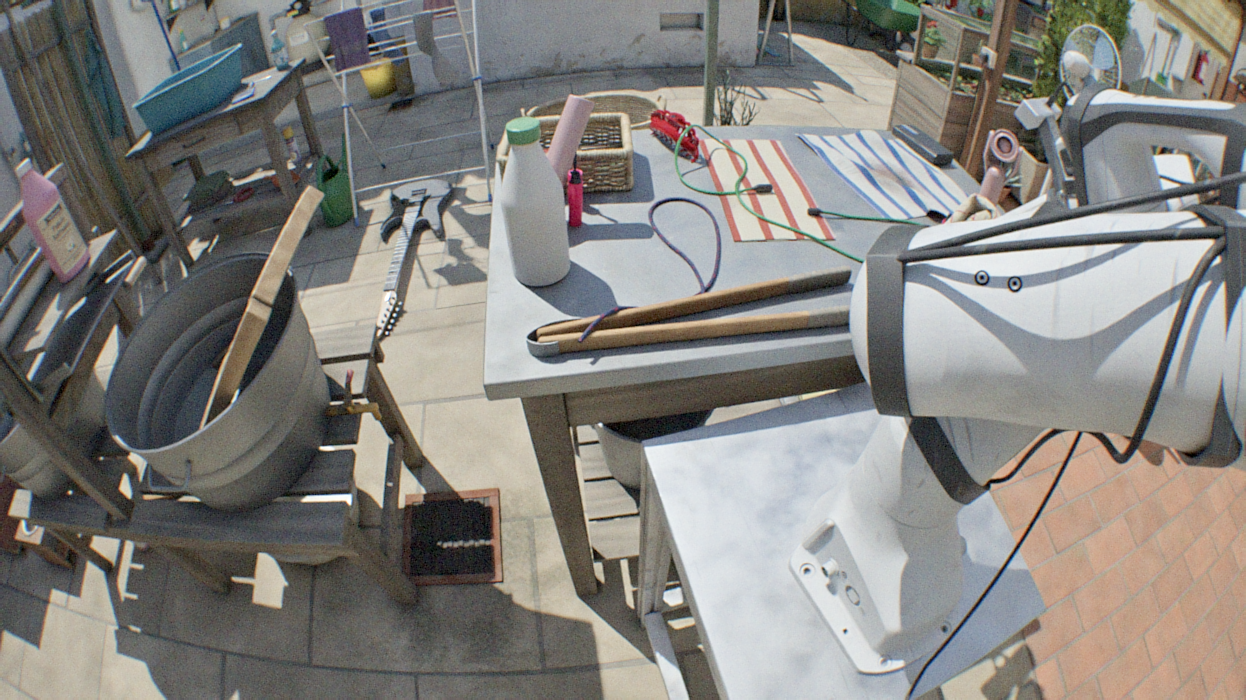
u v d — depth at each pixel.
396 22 2.963
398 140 2.839
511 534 1.312
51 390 0.731
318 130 3.147
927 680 0.404
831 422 0.628
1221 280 0.096
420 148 2.734
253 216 2.447
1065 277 0.180
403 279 1.983
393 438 1.303
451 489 1.398
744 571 0.513
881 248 0.250
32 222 0.507
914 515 0.375
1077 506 1.200
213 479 0.723
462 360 1.701
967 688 0.926
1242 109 0.129
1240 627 0.670
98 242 0.704
